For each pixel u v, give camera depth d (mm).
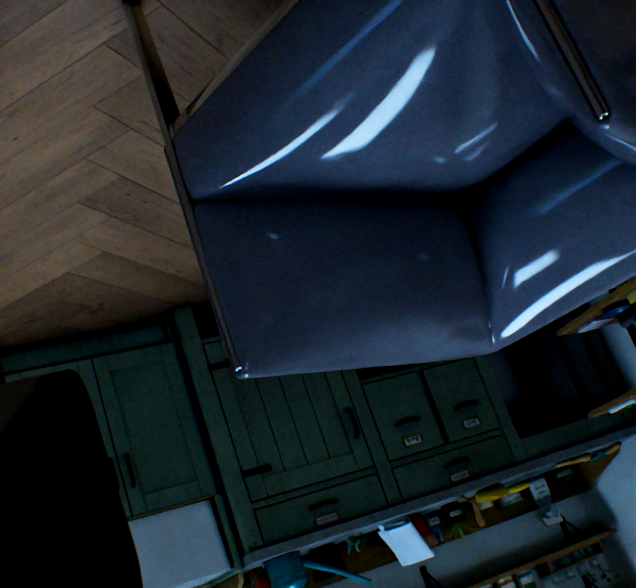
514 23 982
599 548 3602
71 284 2510
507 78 1201
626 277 1518
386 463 2957
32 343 2826
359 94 1166
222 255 1316
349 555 3351
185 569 2672
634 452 3475
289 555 2731
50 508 51
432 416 3096
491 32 1111
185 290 2849
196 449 2841
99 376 2842
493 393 3224
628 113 873
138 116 1846
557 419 3378
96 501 61
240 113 1264
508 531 3647
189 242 2518
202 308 3058
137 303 2813
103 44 1592
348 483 2880
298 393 2973
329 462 2891
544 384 3936
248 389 2919
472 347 1644
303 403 2963
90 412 65
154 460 2786
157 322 3036
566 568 3499
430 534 3132
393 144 1258
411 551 3039
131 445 2783
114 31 1570
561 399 3843
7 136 1750
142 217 2278
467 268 1545
